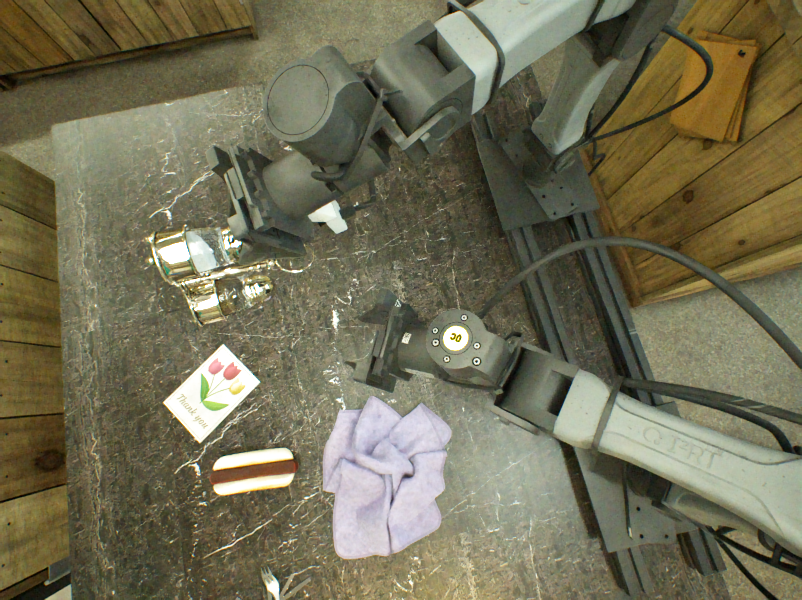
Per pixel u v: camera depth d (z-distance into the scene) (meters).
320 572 0.657
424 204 0.808
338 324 0.752
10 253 0.822
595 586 0.650
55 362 0.867
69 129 0.853
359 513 0.669
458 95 0.312
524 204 0.757
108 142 0.845
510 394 0.388
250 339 0.746
